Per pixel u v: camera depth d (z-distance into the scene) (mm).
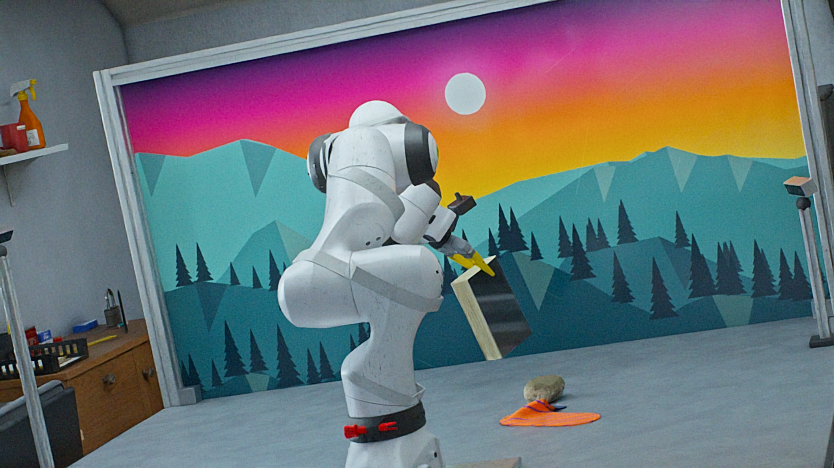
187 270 4052
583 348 3826
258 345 4036
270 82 3927
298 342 4010
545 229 3818
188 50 6735
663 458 2783
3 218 5767
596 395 3333
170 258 4058
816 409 2907
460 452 3085
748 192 3693
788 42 3584
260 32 6646
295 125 3928
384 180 2841
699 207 3725
